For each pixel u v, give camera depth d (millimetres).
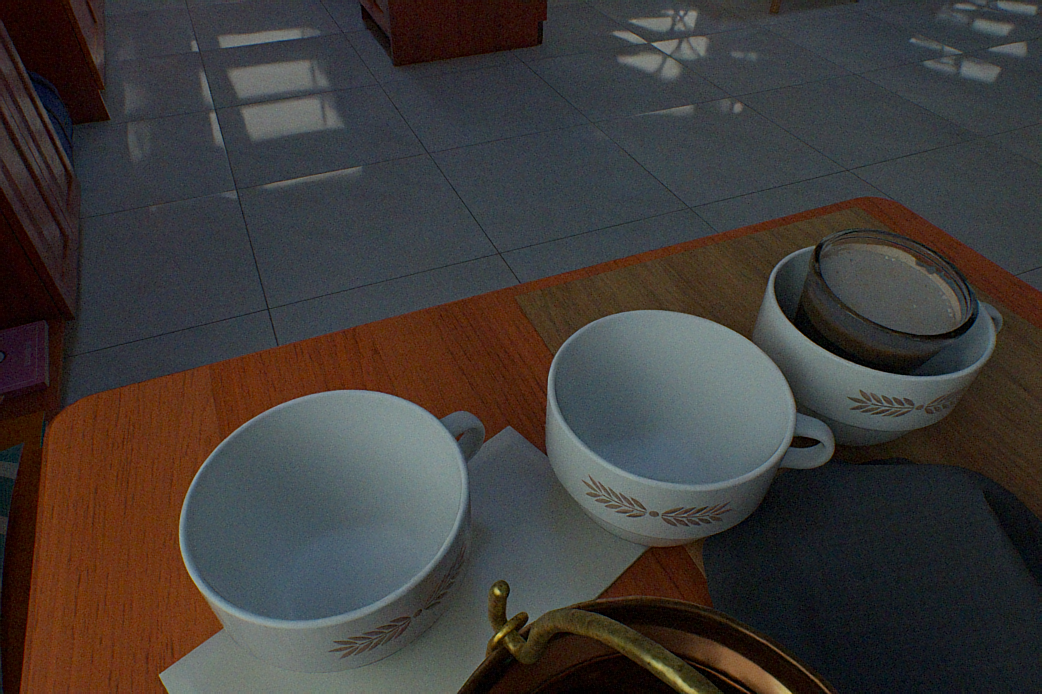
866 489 348
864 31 3155
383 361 470
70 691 311
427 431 329
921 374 424
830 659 316
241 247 1847
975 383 460
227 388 449
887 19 3279
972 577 315
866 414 368
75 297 1546
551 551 364
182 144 2268
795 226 596
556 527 375
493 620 188
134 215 1954
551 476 401
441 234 1904
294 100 2528
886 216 613
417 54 2777
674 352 392
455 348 480
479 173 2152
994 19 3284
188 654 323
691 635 216
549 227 1936
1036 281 1785
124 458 406
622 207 2019
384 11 2693
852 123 2453
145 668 319
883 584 332
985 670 300
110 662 321
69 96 2299
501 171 2163
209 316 1639
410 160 2208
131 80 2639
